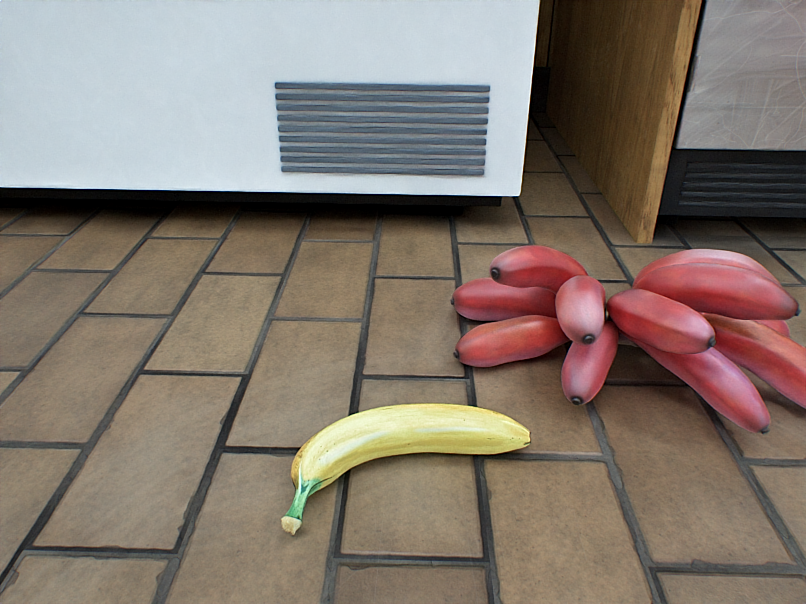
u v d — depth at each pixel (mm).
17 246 857
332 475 477
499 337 609
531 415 566
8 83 818
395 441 499
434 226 928
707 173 859
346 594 412
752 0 744
